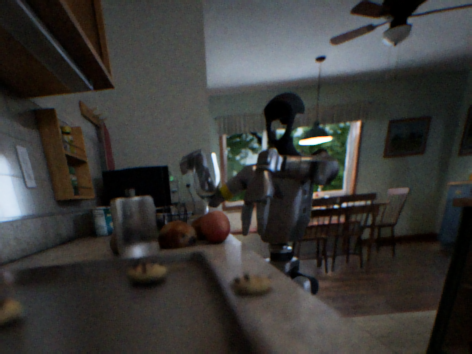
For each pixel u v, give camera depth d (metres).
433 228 5.859
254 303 0.356
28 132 1.058
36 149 1.106
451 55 4.245
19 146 0.981
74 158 1.300
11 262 0.861
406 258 4.542
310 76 4.542
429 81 4.934
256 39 3.291
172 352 0.215
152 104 2.062
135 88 2.026
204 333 0.240
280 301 0.354
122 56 1.958
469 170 5.037
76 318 0.302
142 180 1.742
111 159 2.044
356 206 4.193
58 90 1.017
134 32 1.911
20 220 0.935
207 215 0.804
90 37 0.982
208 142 2.153
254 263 0.557
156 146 2.161
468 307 1.759
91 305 0.337
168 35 1.917
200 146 2.162
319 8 2.826
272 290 0.396
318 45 3.567
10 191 0.918
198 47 1.941
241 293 0.385
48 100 1.267
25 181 1.003
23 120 1.031
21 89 0.980
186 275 0.428
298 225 1.206
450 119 5.145
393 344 2.213
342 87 4.964
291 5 2.740
